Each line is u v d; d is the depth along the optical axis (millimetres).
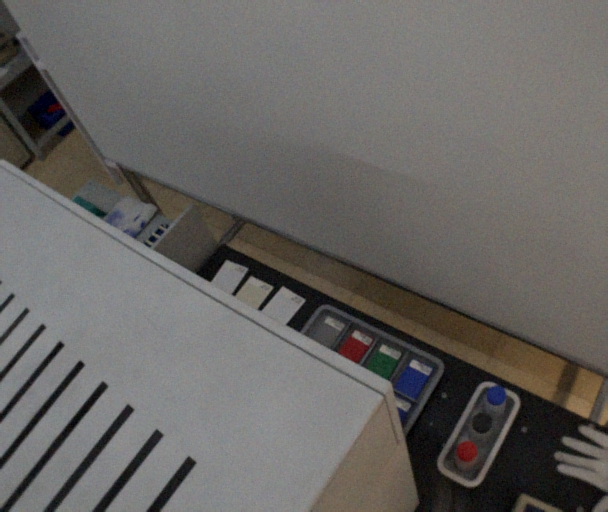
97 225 574
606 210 545
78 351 468
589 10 389
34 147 3199
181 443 387
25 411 440
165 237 1161
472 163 632
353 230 953
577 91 459
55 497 379
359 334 1036
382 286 2040
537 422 842
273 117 824
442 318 1887
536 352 1707
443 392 925
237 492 353
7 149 3136
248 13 662
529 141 547
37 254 572
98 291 509
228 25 706
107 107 1214
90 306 500
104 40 956
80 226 581
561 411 841
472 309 907
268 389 399
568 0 394
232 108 877
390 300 1992
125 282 507
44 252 571
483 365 1734
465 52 510
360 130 719
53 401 439
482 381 917
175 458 380
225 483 359
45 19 1039
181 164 1206
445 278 884
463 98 560
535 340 864
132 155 1367
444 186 700
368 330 1027
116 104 1166
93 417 420
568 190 562
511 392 861
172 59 866
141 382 431
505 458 821
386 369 976
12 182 687
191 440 387
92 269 531
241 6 658
